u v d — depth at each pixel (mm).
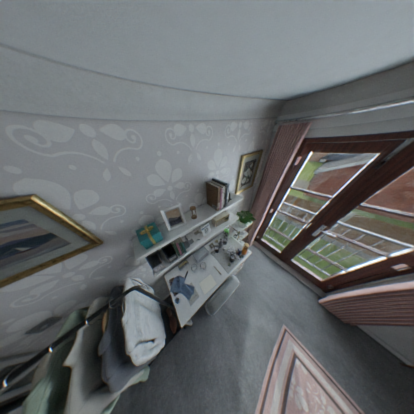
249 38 263
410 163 839
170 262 961
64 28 233
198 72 373
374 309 1168
